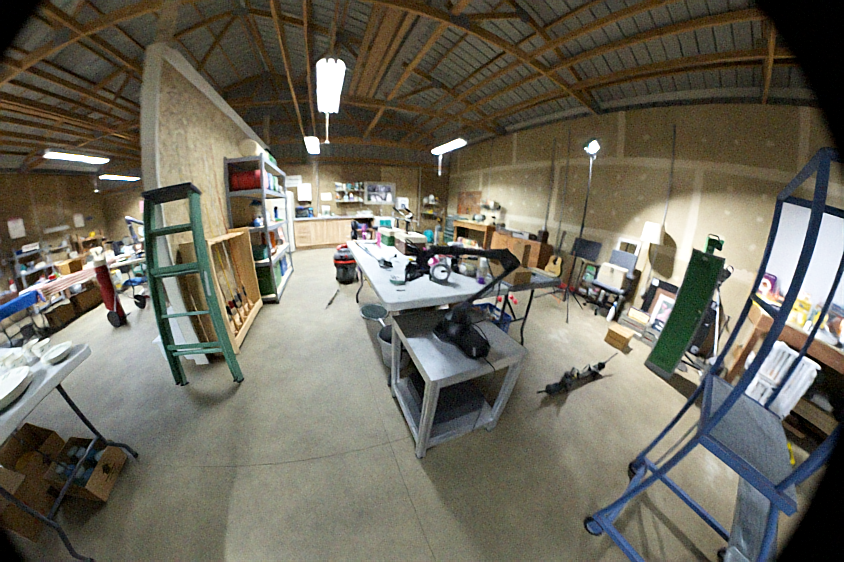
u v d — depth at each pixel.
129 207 3.573
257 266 2.288
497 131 4.162
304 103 4.510
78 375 0.791
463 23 1.251
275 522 0.563
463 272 1.423
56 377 0.234
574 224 3.137
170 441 0.737
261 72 3.790
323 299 2.701
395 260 1.647
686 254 1.497
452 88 3.514
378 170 5.960
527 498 0.676
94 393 0.747
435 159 6.484
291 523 0.575
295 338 1.869
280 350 1.685
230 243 1.997
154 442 0.688
